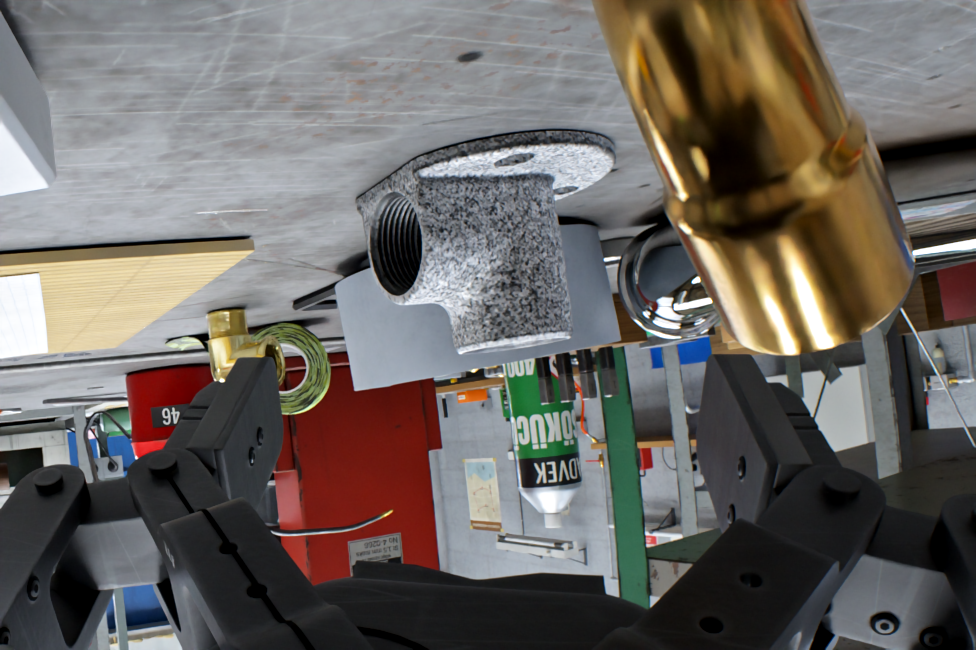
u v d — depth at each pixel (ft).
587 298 0.831
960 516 0.224
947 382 6.671
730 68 0.203
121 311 1.131
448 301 0.643
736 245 0.228
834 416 7.992
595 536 13.199
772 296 0.230
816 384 8.232
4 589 0.354
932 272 3.263
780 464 0.290
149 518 0.377
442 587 0.293
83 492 0.419
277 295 1.226
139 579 0.427
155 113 0.480
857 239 0.205
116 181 0.605
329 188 0.672
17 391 2.647
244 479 0.460
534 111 0.511
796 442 0.298
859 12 0.346
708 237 0.237
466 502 17.270
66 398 3.322
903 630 0.242
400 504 2.460
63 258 0.788
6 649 0.318
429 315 0.874
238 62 0.418
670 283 0.805
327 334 1.879
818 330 0.226
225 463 0.428
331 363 2.418
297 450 2.426
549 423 2.363
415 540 2.456
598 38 0.397
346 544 2.419
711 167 0.222
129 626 17.388
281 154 0.575
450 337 0.859
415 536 2.457
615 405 2.022
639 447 11.132
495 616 0.271
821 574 0.214
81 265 0.812
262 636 0.261
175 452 0.425
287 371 2.454
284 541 2.562
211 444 0.430
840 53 0.402
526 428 2.414
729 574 0.229
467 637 0.267
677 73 0.216
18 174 0.384
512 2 0.358
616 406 2.019
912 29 0.359
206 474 0.399
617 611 0.255
